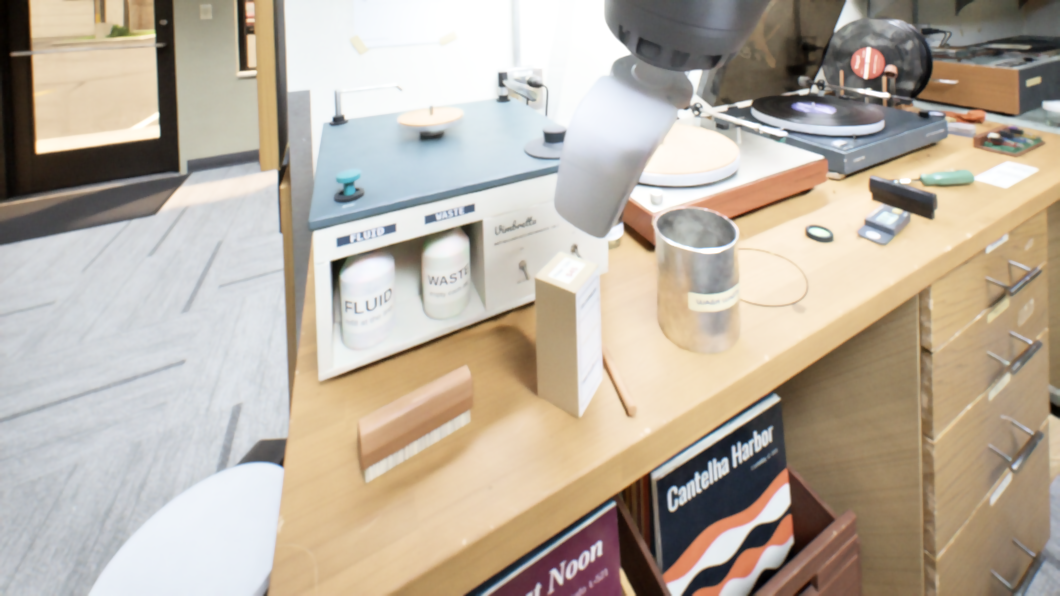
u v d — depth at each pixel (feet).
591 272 1.473
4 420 4.398
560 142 2.033
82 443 4.143
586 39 3.807
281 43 3.180
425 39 3.174
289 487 1.211
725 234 1.837
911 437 2.369
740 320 1.712
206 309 5.916
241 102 11.228
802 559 2.258
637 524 2.578
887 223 2.362
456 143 2.185
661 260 1.724
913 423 2.358
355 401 1.465
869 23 4.701
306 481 1.225
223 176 10.463
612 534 2.269
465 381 1.371
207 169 10.883
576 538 2.175
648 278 2.051
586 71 3.806
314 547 1.076
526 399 1.455
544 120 2.541
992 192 2.793
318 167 1.921
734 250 1.654
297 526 1.121
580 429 1.349
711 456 2.573
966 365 2.448
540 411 1.411
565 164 0.835
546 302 1.435
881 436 2.505
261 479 2.501
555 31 3.667
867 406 2.568
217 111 11.000
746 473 2.679
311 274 2.154
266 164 2.815
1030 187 2.845
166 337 5.437
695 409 1.420
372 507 1.158
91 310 5.961
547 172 1.865
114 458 3.997
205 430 4.235
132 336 5.469
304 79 2.829
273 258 7.050
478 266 1.832
